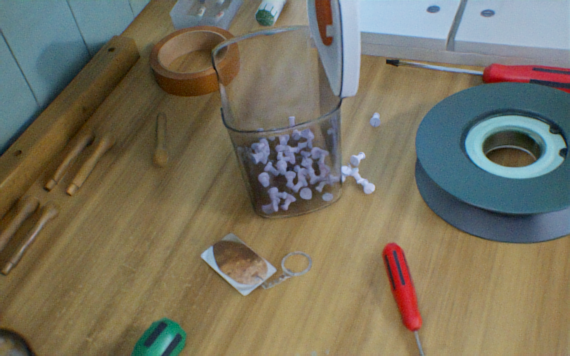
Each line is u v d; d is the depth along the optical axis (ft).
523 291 1.741
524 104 2.027
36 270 1.982
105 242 2.023
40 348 1.801
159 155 2.177
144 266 1.943
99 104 2.462
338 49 1.593
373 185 2.017
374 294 1.785
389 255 1.790
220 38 2.563
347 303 1.776
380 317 1.736
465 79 2.332
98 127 2.393
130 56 2.583
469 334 1.676
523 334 1.660
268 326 1.757
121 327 1.812
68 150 2.327
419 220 1.936
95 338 1.799
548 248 1.821
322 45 1.802
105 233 2.048
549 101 2.022
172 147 2.276
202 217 2.044
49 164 2.280
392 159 2.115
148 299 1.863
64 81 2.518
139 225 2.053
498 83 2.105
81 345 1.790
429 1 2.500
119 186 2.178
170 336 1.668
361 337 1.704
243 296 1.830
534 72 2.184
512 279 1.768
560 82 2.156
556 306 1.702
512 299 1.728
